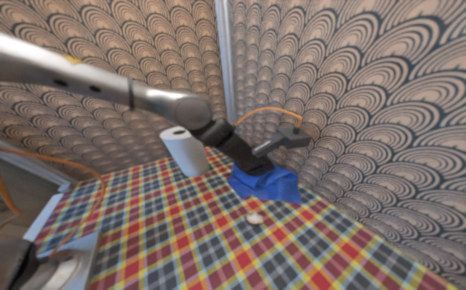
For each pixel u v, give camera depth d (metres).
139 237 0.320
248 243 0.300
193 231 0.328
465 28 0.132
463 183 0.175
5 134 0.339
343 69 0.224
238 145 0.270
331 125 0.282
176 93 0.164
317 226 0.327
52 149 0.403
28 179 0.641
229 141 0.255
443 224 0.208
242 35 0.373
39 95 0.324
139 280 0.253
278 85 0.348
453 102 0.155
